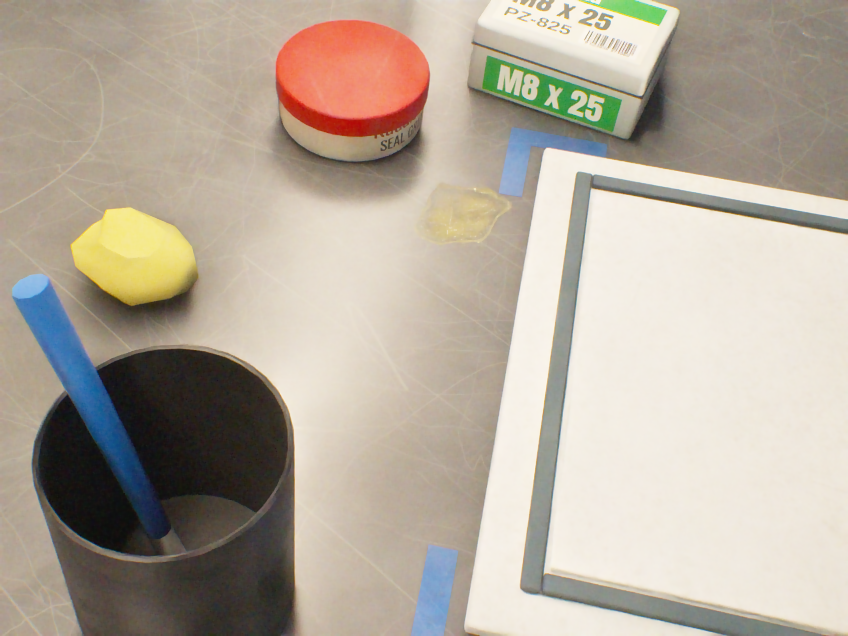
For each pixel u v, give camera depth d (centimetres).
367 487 47.0
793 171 61.3
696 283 54.1
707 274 54.6
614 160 59.7
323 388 50.0
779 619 43.6
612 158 60.9
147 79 62.1
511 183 59.1
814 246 56.3
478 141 61.0
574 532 45.2
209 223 55.7
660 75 65.7
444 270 54.9
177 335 51.2
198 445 43.0
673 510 46.2
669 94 64.7
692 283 54.1
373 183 58.4
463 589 44.4
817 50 68.2
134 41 64.1
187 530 44.7
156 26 65.1
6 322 51.0
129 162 58.0
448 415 49.6
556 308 52.9
